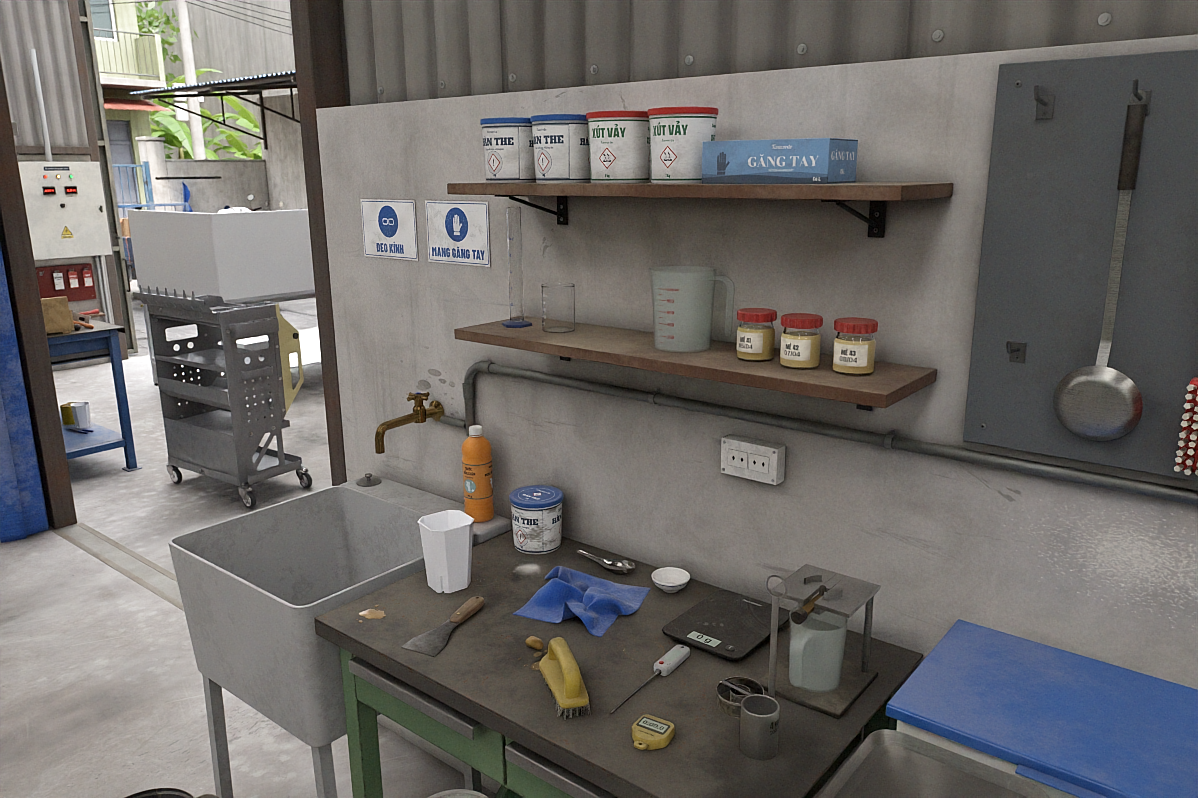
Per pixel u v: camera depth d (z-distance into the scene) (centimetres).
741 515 177.8
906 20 148.7
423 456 239.4
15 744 272.3
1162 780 106.6
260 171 1681.9
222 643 201.5
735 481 177.1
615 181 161.5
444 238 216.6
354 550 243.7
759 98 157.6
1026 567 144.4
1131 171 119.8
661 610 175.1
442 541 179.0
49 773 259.0
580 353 166.7
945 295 144.0
